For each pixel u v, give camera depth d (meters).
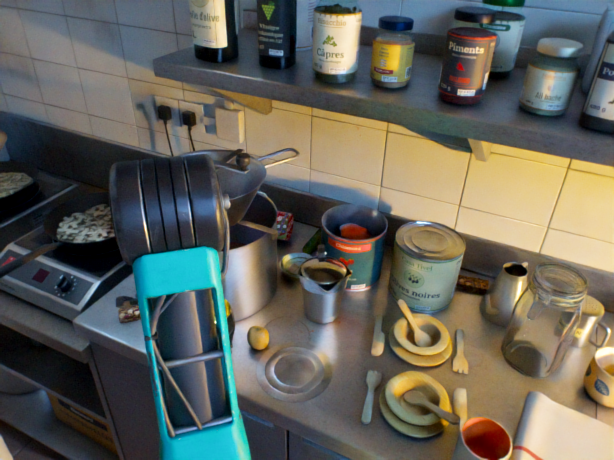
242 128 1.387
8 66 1.704
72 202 1.436
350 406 0.936
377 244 1.155
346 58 0.856
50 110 1.721
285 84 0.878
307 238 1.388
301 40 1.054
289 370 1.001
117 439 1.378
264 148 1.399
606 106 0.708
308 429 0.905
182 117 1.431
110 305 1.144
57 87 1.649
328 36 0.836
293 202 1.431
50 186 1.588
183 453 0.486
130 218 0.431
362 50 1.081
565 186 1.092
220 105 1.393
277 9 0.882
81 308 1.185
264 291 1.125
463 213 1.231
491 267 1.254
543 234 1.167
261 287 1.109
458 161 1.170
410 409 0.920
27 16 1.550
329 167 1.336
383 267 1.290
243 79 0.910
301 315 1.135
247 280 1.065
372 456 0.860
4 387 1.797
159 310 0.464
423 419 0.876
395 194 1.288
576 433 0.896
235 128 1.379
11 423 1.721
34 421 1.728
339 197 1.370
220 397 0.513
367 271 1.184
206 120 1.423
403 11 1.060
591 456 0.859
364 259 1.159
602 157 0.711
